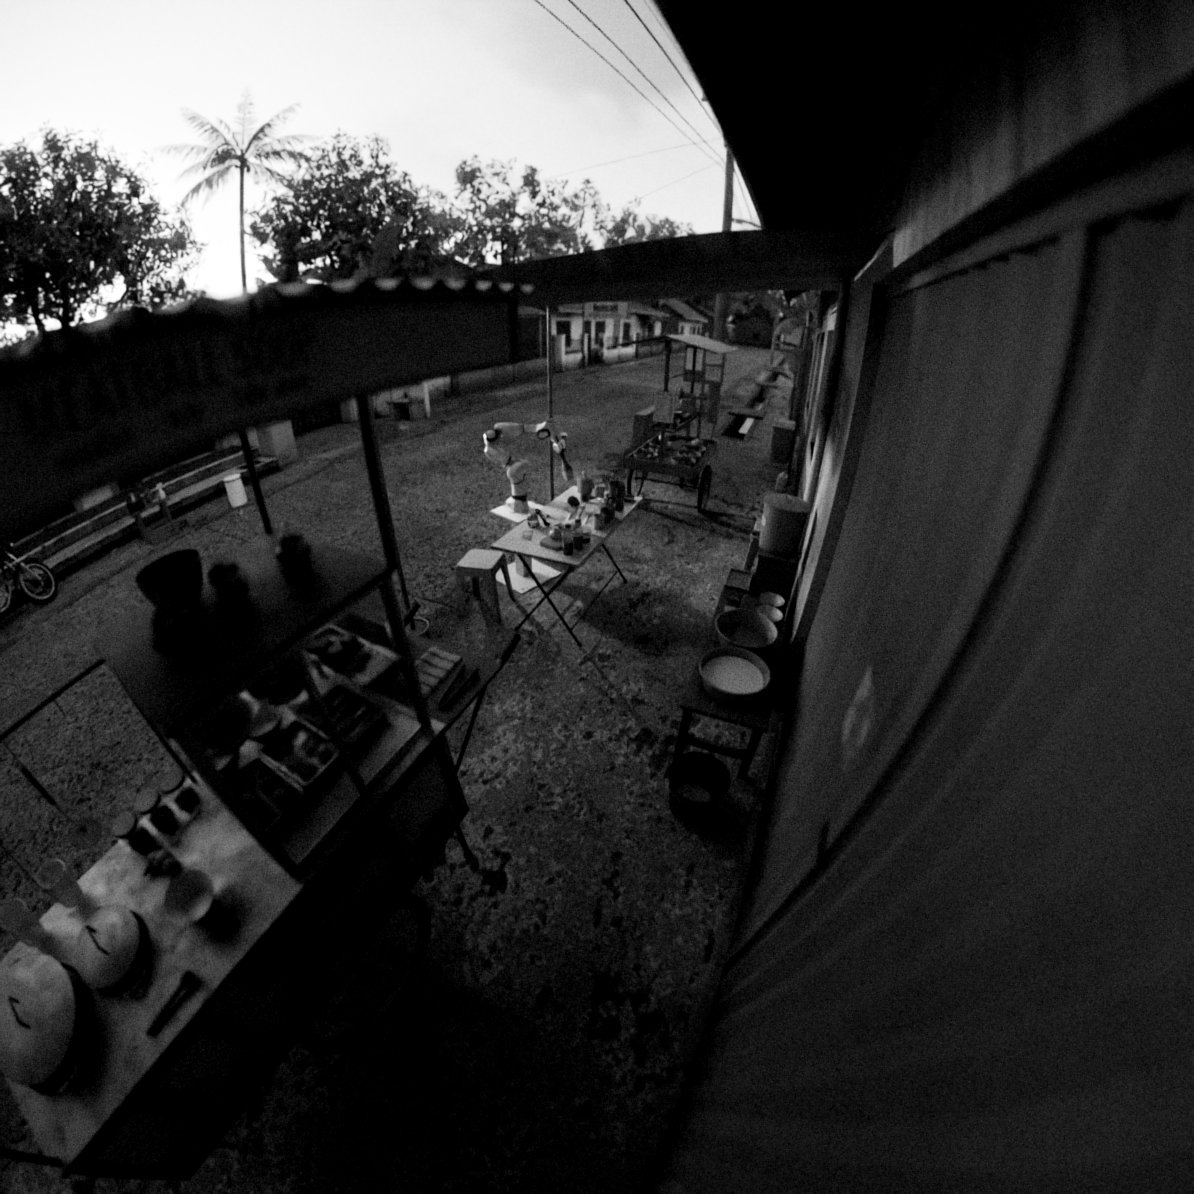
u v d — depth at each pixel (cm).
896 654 87.1
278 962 86.2
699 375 691.0
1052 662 34.5
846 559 174.6
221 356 39.0
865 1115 30.7
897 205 96.9
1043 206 31.9
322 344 50.8
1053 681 34.1
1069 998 16.4
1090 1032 12.7
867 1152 24.7
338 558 114.8
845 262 152.0
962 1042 24.3
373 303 55.8
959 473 71.1
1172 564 19.7
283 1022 87.1
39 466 24.4
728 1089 74.1
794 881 105.2
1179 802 14.5
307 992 88.4
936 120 53.4
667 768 206.9
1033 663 38.6
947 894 40.3
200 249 622.0
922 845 51.7
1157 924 12.7
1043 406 39.2
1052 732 33.3
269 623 89.9
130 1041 48.4
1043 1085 13.7
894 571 106.0
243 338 40.6
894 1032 36.7
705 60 54.5
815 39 54.4
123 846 89.6
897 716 79.2
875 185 132.4
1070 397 35.4
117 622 87.6
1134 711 21.8
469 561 328.0
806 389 871.9
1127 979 12.3
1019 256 42.9
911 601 87.8
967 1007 27.8
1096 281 27.2
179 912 77.0
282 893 91.1
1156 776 17.6
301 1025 85.1
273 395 46.9
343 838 107.1
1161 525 21.7
